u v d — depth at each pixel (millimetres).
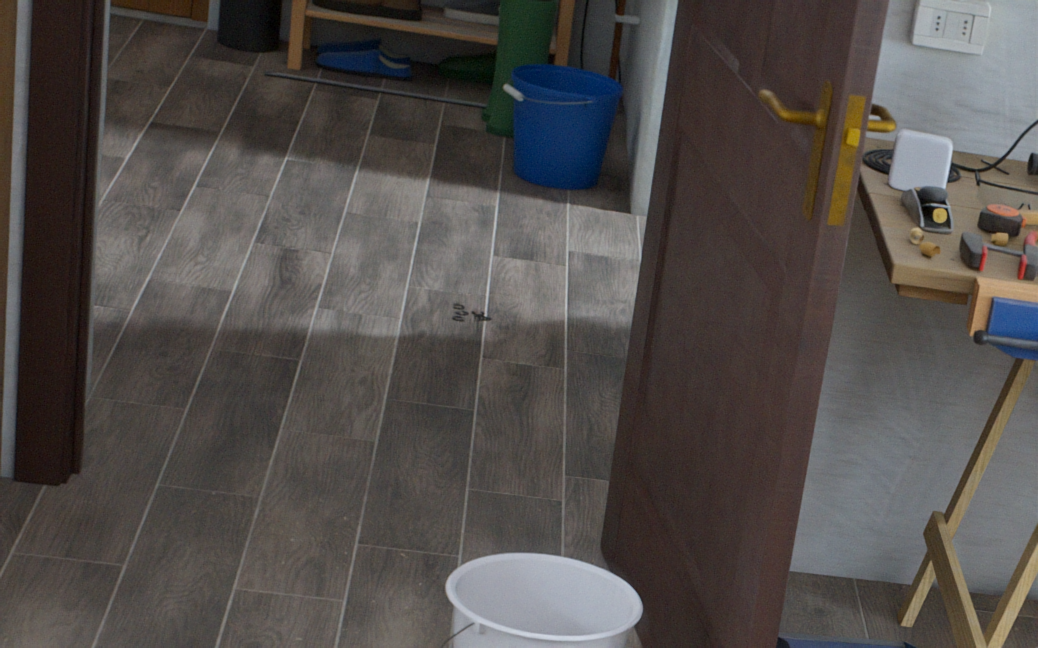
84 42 3942
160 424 4551
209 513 4246
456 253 5766
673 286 3969
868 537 4472
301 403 4767
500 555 3671
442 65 7202
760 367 3484
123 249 5368
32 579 3907
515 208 6172
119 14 7160
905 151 3828
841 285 4270
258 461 4482
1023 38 4128
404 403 4865
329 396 4826
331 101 6748
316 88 6840
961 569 4522
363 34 7268
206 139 6215
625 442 4236
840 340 4313
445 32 6980
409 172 6283
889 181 3849
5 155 3944
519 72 6416
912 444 4407
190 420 4594
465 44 7317
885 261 3566
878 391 4359
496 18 7158
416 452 4655
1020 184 4031
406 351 5127
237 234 5599
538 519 4480
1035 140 4204
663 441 3993
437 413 4850
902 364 4345
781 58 3441
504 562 3672
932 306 4308
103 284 5152
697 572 3769
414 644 3948
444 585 4162
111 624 3821
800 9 3364
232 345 4975
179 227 5568
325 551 4196
